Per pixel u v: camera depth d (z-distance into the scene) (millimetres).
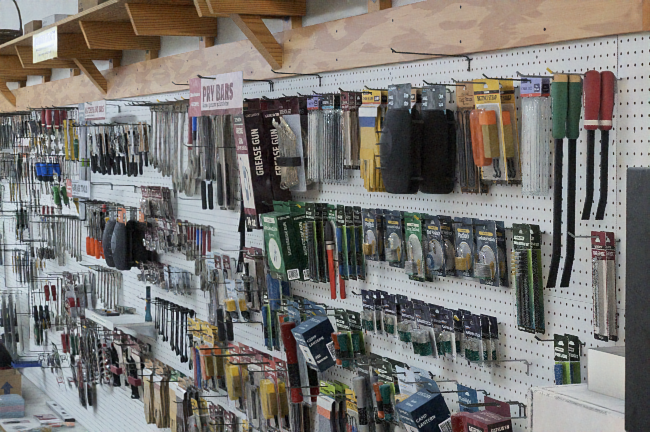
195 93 5075
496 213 3459
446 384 3731
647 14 2842
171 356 6228
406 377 3772
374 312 3997
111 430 7331
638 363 1771
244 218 5061
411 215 3789
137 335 6783
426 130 3616
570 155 3068
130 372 6572
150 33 5584
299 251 4518
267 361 4812
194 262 5870
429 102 3674
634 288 1776
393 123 3580
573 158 3069
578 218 3114
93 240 7225
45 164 8307
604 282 2950
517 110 3353
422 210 3844
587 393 2082
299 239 4516
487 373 3519
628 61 2923
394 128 3574
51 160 8552
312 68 4526
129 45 6429
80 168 7572
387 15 3982
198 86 5039
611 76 2937
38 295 9176
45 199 8885
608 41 2990
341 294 4322
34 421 8103
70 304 7707
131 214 6633
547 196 3234
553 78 3050
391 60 3963
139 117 6663
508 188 3401
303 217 4518
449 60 3676
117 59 7192
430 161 3605
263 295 4916
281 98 4614
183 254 6019
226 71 5353
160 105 6140
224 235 5484
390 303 3914
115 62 7189
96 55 7113
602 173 2953
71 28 6774
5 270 10002
